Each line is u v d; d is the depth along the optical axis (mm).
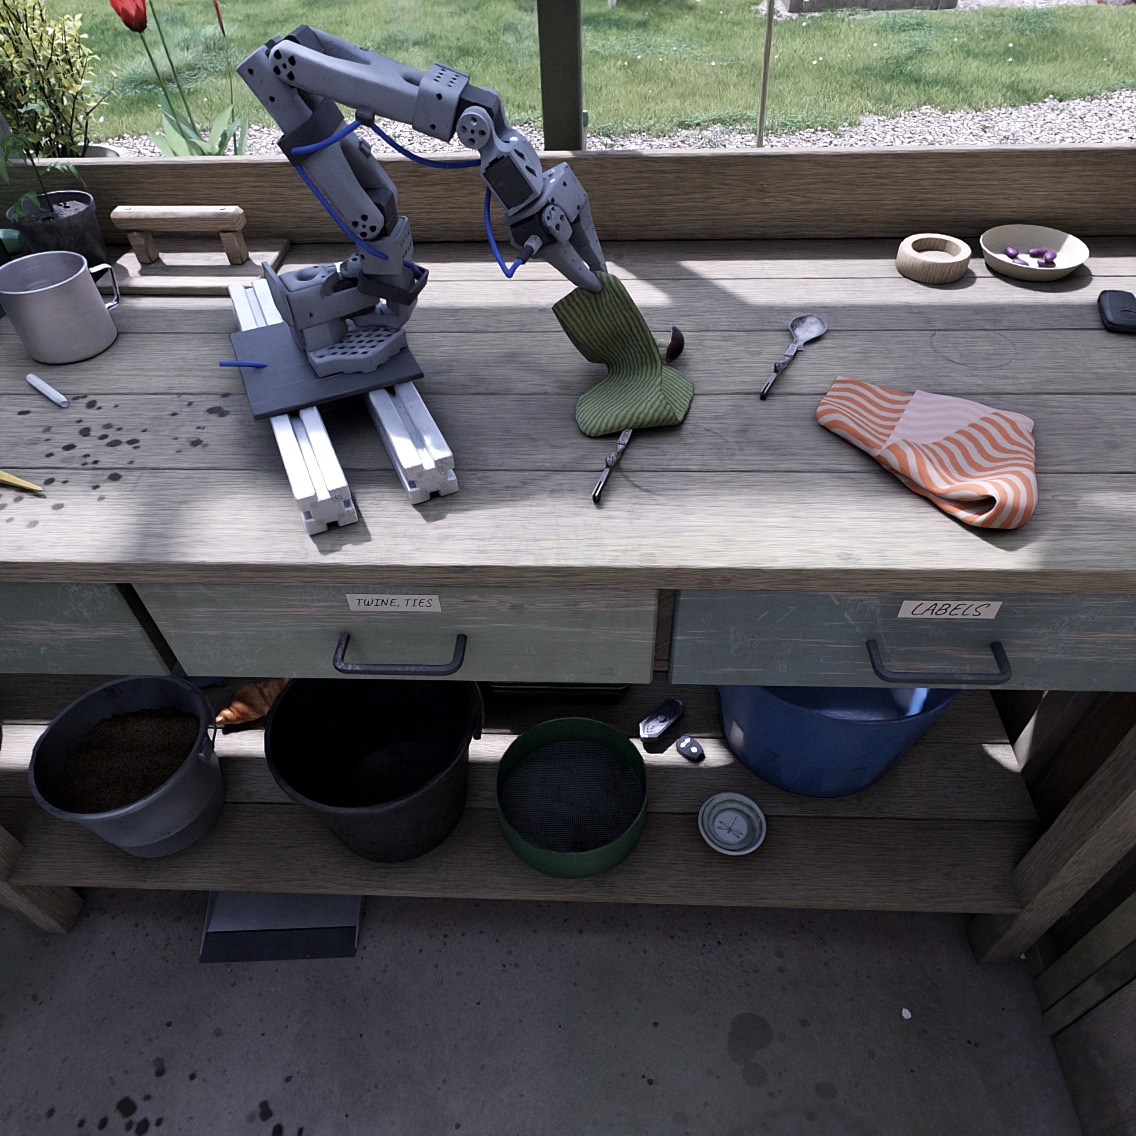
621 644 686
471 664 715
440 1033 1186
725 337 830
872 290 890
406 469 635
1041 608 633
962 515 624
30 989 1243
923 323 839
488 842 1179
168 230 928
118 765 1137
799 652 684
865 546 615
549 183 636
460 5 5604
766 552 614
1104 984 1032
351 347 719
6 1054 1182
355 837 1076
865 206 948
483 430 731
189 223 916
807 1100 1116
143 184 963
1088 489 653
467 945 1271
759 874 1135
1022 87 4019
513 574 619
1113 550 605
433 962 1254
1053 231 933
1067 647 666
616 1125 1102
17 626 702
